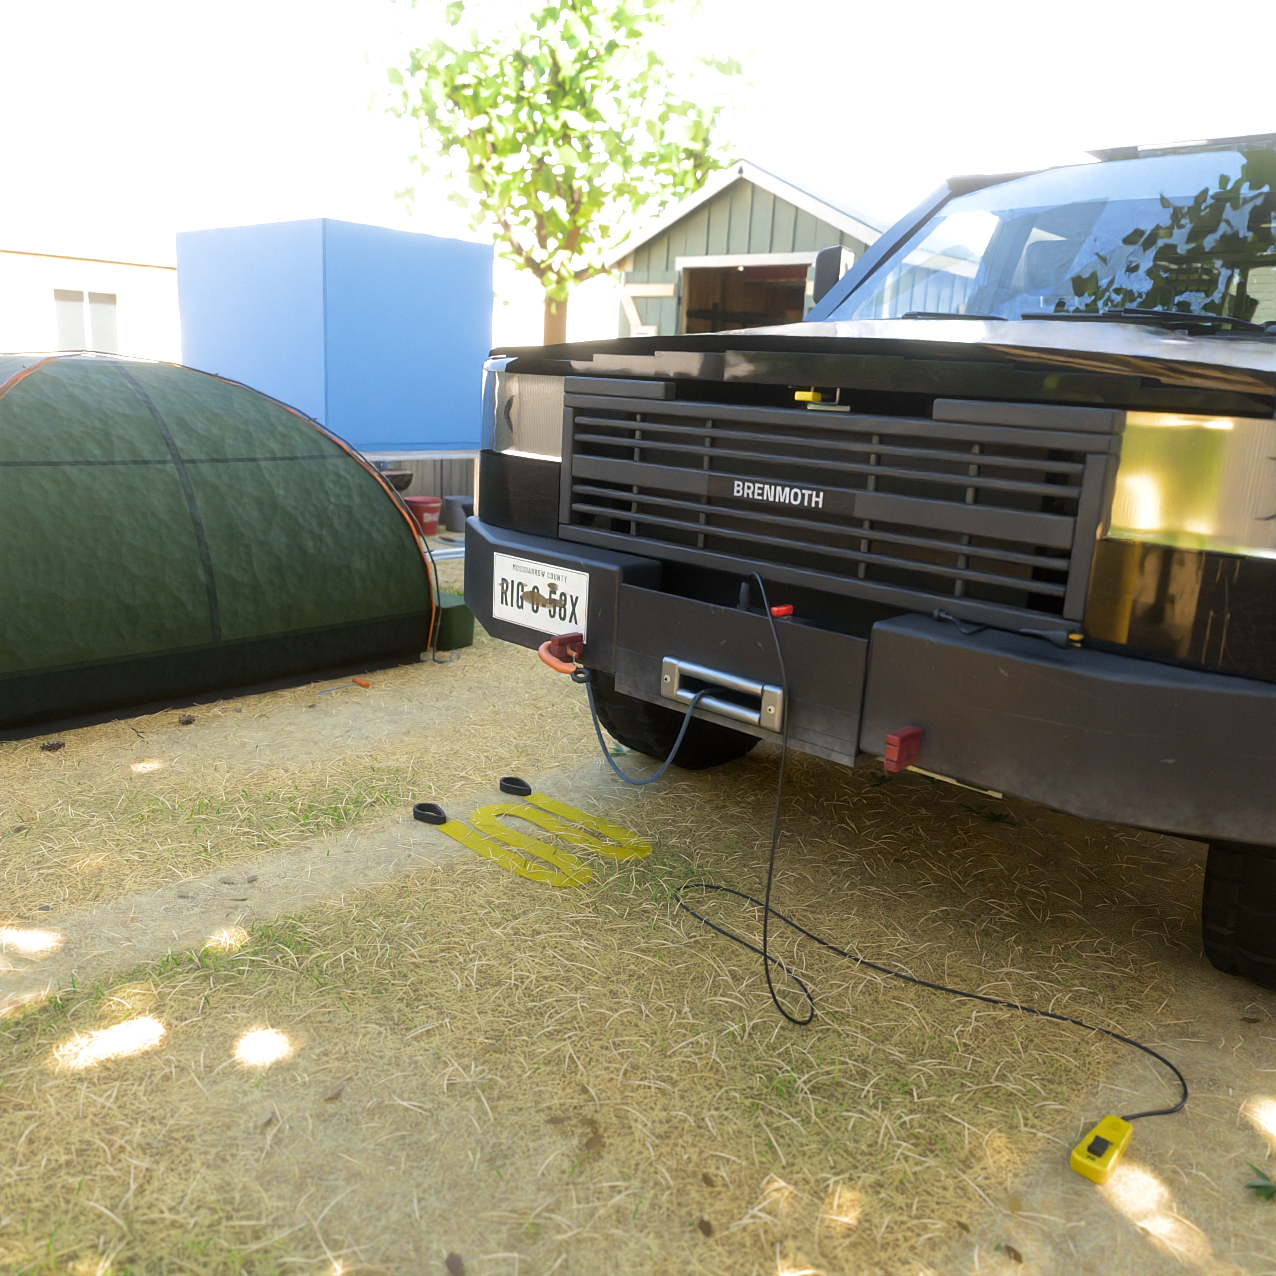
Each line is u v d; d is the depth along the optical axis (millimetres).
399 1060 1873
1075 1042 2029
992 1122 1796
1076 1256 1514
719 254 8222
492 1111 1760
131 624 3427
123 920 2277
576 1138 1711
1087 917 2528
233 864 2552
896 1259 1505
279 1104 1749
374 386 5103
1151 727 1558
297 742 3386
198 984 2063
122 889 2403
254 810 2866
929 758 1777
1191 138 3651
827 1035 2013
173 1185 1567
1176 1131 1802
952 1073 1919
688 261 8408
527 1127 1729
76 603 3305
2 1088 1748
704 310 9058
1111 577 1652
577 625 2300
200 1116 1712
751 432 2080
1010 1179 1668
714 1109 1796
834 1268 1485
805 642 1912
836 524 1986
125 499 3472
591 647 2284
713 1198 1602
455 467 7950
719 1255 1498
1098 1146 1696
